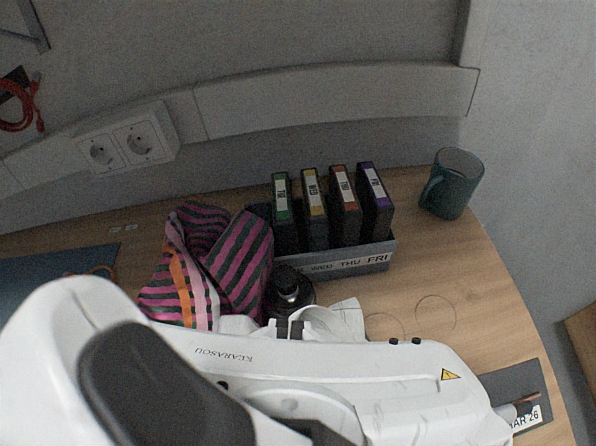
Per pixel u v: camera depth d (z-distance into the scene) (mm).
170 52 290
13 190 352
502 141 466
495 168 528
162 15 249
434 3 267
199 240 319
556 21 255
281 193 289
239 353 121
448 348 132
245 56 314
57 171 351
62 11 199
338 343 140
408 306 315
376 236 298
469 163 374
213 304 286
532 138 462
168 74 313
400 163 494
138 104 305
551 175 431
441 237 380
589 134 310
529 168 497
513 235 585
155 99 306
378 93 341
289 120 362
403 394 97
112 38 253
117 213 476
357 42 313
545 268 472
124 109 305
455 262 349
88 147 295
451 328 288
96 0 207
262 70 323
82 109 316
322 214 265
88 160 311
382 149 464
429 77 323
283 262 301
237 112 342
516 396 153
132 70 295
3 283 366
